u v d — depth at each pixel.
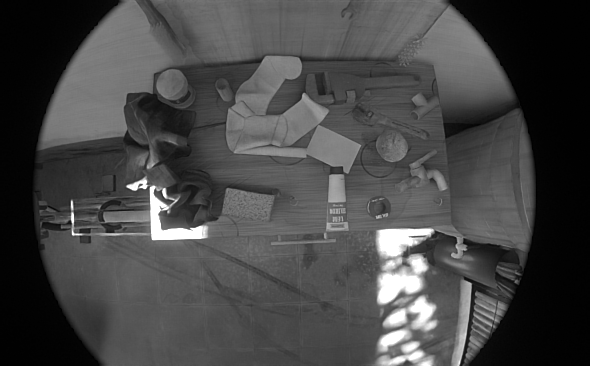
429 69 0.530
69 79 0.497
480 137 0.631
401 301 1.310
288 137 0.518
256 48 0.501
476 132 0.674
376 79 0.504
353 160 0.518
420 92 0.504
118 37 0.401
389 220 0.514
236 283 1.313
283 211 0.514
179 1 0.343
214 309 1.306
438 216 0.514
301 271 1.317
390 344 1.297
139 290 1.309
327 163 0.517
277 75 0.525
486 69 0.545
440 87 0.692
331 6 0.381
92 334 1.292
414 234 1.327
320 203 0.515
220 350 1.295
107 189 1.008
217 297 1.309
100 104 0.688
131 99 0.478
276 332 1.301
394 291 1.312
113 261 1.316
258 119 0.501
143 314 1.303
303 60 0.558
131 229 1.325
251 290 1.312
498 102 0.762
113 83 0.576
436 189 0.517
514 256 0.876
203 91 0.526
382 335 1.300
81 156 1.345
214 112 0.524
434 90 0.528
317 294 1.311
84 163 1.342
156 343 1.294
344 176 0.518
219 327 1.301
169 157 0.454
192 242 1.323
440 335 1.299
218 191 0.516
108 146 1.194
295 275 1.316
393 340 1.298
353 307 1.308
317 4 0.376
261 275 1.316
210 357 1.292
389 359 1.293
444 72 0.597
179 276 1.314
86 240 1.092
